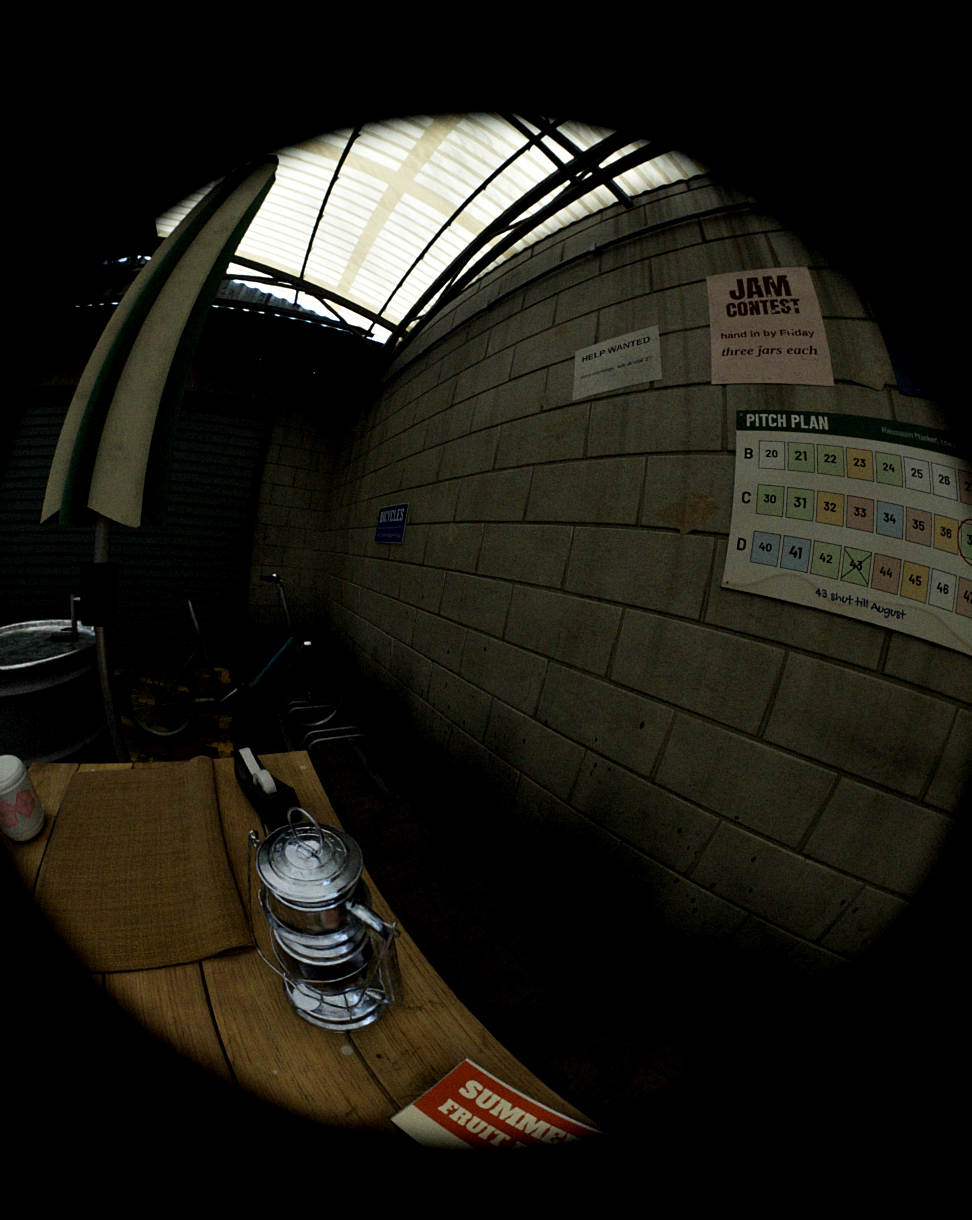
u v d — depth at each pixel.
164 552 2.259
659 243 0.530
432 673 1.473
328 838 0.186
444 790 1.405
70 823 0.221
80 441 0.281
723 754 0.590
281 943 0.156
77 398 0.272
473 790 1.255
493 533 1.173
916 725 0.270
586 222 0.701
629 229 0.584
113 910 0.163
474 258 1.104
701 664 0.644
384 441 2.008
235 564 2.729
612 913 0.743
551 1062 0.435
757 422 0.494
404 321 1.599
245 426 2.398
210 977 0.163
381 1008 0.194
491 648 1.179
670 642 0.703
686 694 0.668
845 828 0.350
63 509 0.293
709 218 0.369
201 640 1.591
